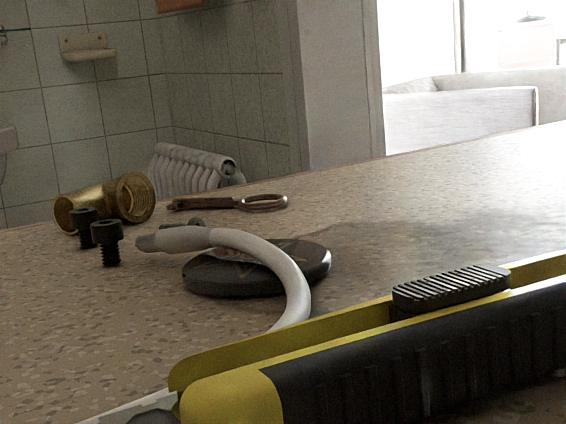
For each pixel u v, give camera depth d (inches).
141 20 88.62
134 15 88.20
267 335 7.23
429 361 6.92
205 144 83.63
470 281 7.61
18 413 8.27
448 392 7.02
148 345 9.66
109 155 89.45
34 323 10.93
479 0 137.14
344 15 62.04
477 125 104.29
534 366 7.47
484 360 7.20
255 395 6.13
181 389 7.08
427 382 6.90
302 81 61.50
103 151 89.08
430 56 142.59
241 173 71.47
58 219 16.10
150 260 13.42
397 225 13.93
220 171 69.95
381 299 7.79
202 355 6.98
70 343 10.03
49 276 13.14
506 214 13.88
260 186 18.80
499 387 7.37
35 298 12.04
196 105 83.77
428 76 134.85
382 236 13.33
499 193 15.47
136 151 90.72
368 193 16.75
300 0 60.21
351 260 12.18
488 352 7.19
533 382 7.73
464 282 7.66
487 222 13.50
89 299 11.70
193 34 80.70
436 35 140.45
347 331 7.60
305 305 9.56
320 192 17.38
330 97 62.68
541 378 7.80
